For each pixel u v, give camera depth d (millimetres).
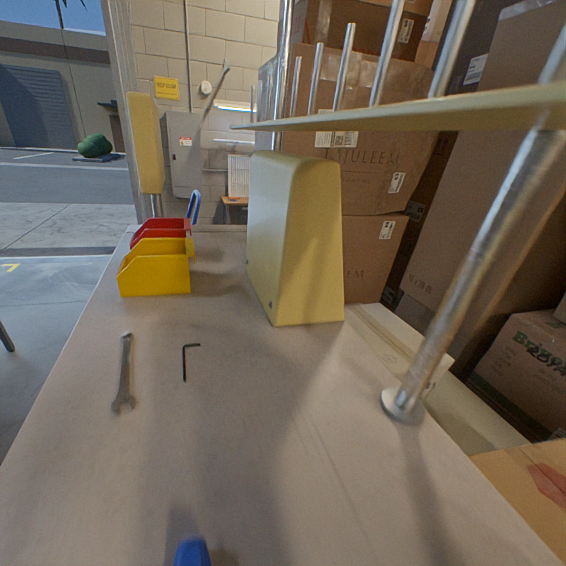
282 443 272
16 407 1770
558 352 746
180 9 2670
